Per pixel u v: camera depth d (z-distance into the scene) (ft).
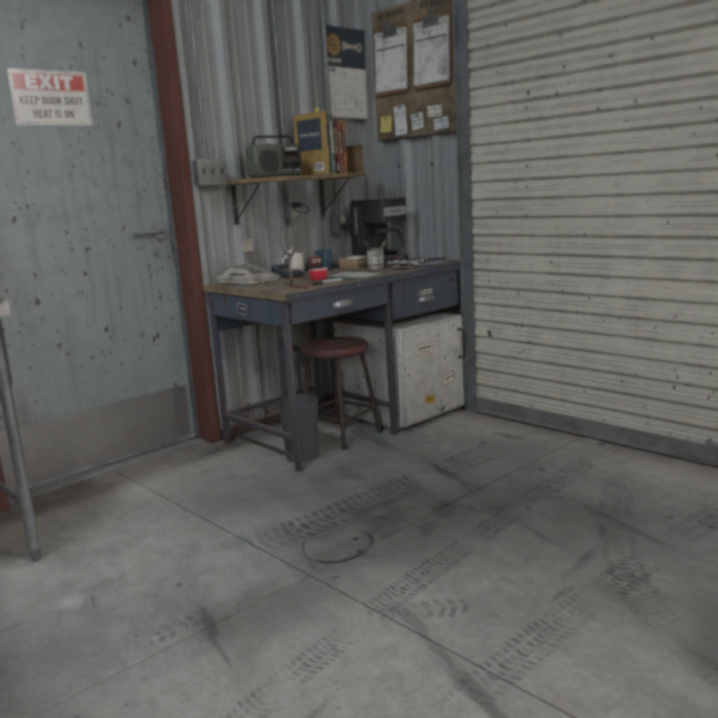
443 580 7.185
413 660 6.025
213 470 10.386
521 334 11.311
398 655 6.100
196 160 10.504
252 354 11.802
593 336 10.463
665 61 8.970
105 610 7.044
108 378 10.604
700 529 7.859
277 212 11.756
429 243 12.599
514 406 11.665
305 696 5.684
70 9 9.573
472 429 11.376
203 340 11.114
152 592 7.307
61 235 9.882
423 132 12.018
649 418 10.099
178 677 6.003
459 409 12.386
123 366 10.735
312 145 11.308
